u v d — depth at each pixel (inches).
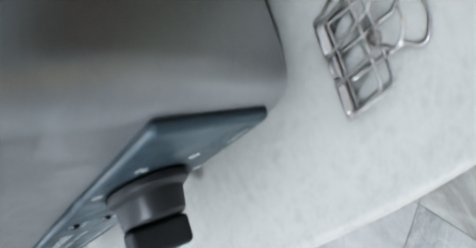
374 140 6.65
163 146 5.60
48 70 3.55
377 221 40.96
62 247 10.52
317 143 7.47
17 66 3.25
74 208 6.94
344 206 7.15
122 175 6.03
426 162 5.97
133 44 4.49
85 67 3.92
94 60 4.02
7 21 3.24
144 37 4.66
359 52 6.71
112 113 4.38
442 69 5.64
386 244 40.25
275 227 8.29
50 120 3.72
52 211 6.83
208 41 5.57
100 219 8.79
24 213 6.03
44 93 3.54
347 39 6.86
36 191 5.27
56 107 3.71
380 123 6.54
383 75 6.43
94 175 5.98
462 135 5.46
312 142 7.54
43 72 3.50
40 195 5.55
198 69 5.31
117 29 4.37
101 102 4.17
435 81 5.75
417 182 6.10
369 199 6.78
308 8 7.35
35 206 5.97
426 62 5.84
